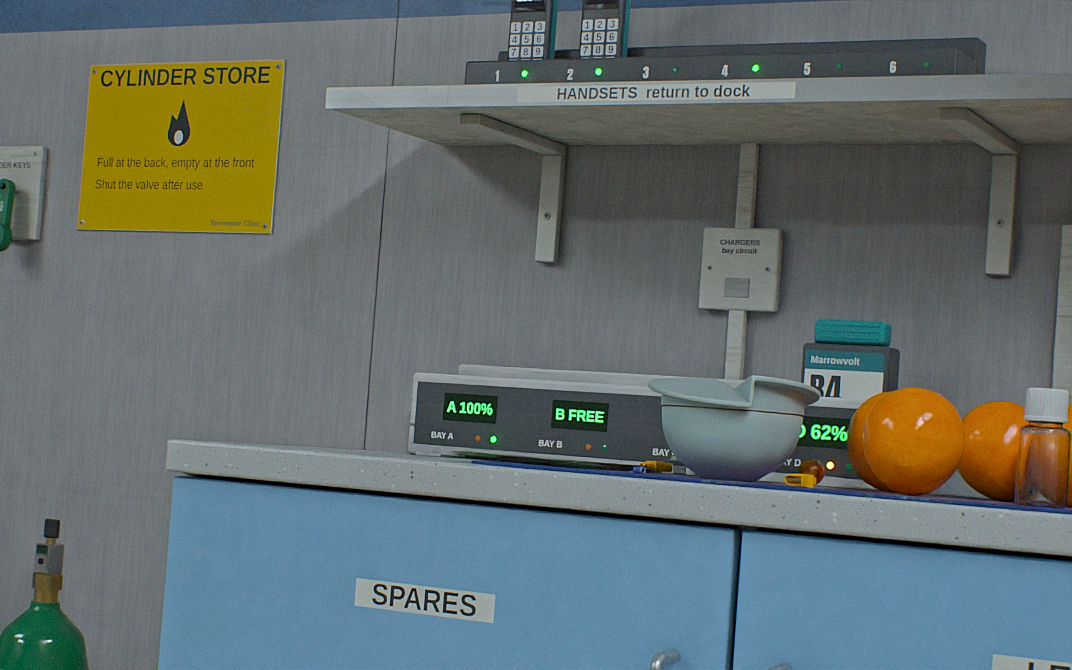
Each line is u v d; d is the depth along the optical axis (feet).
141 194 8.080
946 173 6.514
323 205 7.668
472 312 7.321
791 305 6.735
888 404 5.136
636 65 6.529
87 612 8.070
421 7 7.522
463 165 7.384
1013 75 5.632
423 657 5.617
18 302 8.363
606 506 5.346
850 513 5.023
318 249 7.664
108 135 8.184
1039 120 5.953
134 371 8.045
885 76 5.812
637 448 6.334
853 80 5.856
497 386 6.591
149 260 8.050
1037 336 6.336
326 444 7.582
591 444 6.412
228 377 7.822
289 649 5.833
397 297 7.479
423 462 5.628
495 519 5.540
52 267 8.289
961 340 6.451
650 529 5.316
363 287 7.554
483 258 7.316
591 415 6.417
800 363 6.705
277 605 5.864
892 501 4.978
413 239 7.464
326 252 7.646
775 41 6.832
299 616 5.825
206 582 5.991
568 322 7.131
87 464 8.125
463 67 7.415
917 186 6.557
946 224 6.502
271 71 7.817
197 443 6.006
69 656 7.327
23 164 8.353
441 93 6.524
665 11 7.038
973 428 5.411
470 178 7.366
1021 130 6.149
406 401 7.428
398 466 5.663
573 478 5.398
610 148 7.102
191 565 6.022
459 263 7.362
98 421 8.114
